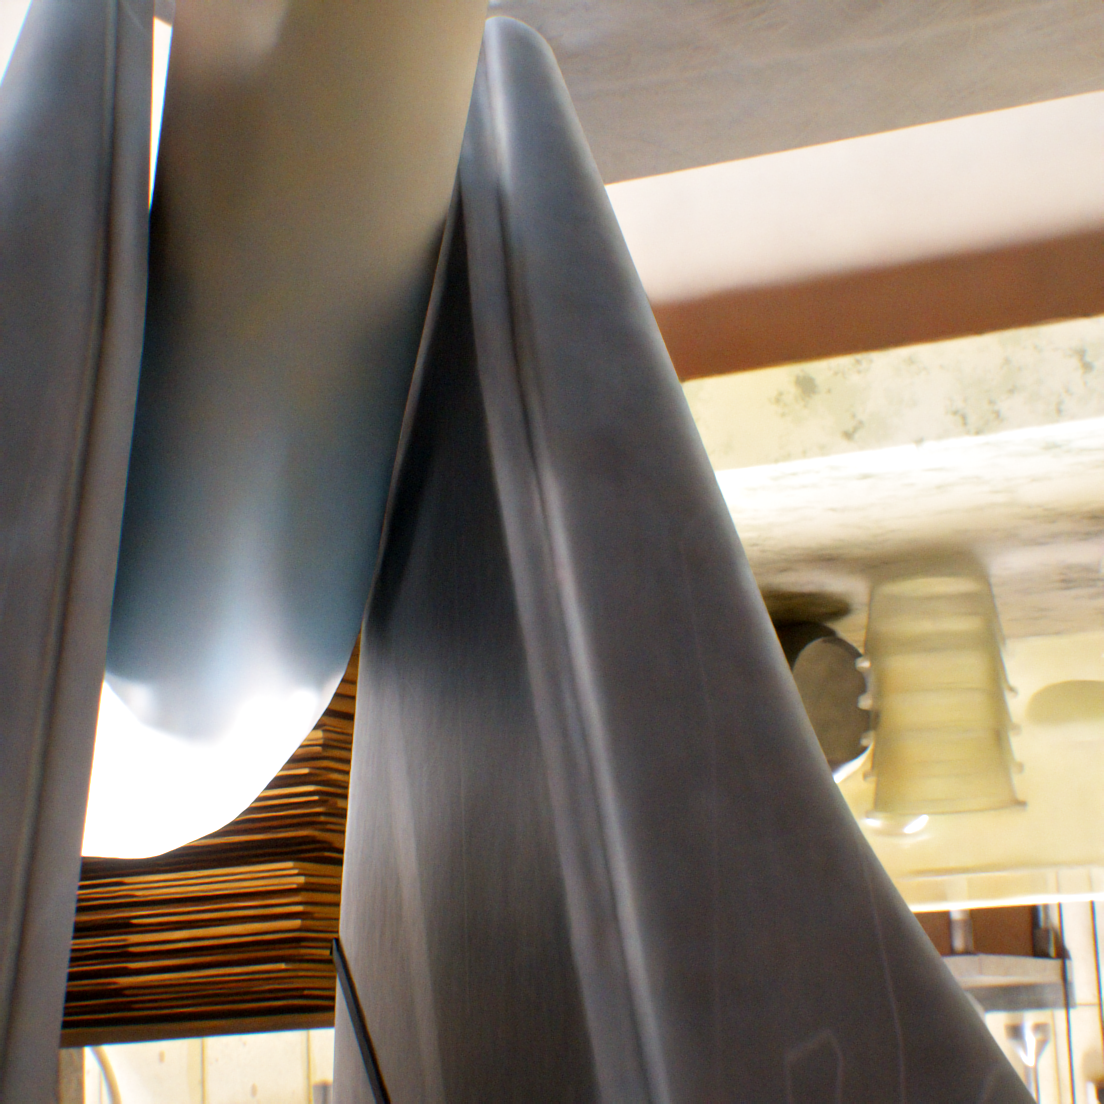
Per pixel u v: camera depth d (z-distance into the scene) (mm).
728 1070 58
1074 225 891
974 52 565
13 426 66
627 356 73
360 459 79
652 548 68
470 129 78
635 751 64
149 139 75
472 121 79
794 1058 59
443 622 75
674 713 65
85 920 1061
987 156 906
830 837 63
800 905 62
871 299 915
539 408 71
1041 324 871
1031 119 901
